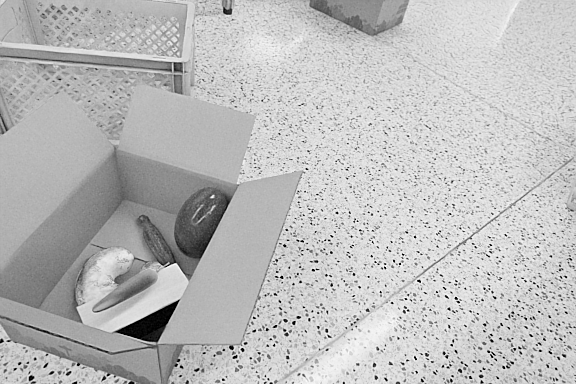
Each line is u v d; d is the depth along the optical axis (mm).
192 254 717
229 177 725
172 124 734
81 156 680
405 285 793
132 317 585
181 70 839
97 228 762
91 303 591
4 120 882
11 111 915
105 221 784
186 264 743
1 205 563
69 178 653
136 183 787
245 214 638
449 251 872
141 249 751
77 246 713
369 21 1577
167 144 734
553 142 1248
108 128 923
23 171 598
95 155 702
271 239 566
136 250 748
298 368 649
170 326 517
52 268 659
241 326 469
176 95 735
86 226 723
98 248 744
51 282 667
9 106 860
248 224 615
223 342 462
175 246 767
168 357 571
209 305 516
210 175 729
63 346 575
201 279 562
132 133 739
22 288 600
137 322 587
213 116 729
